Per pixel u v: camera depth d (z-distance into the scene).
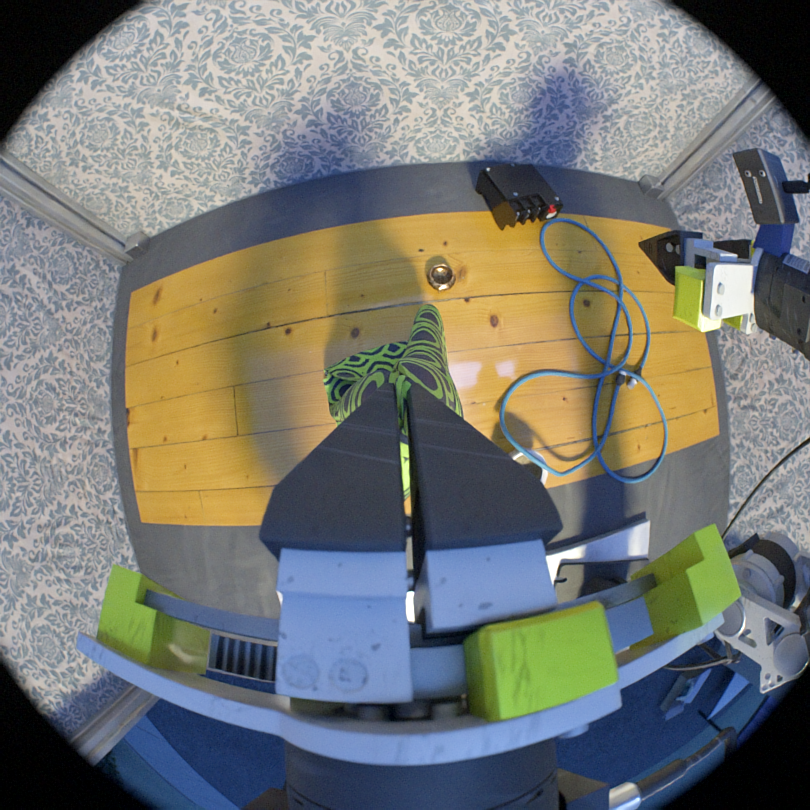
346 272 0.412
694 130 0.229
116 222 0.338
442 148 0.392
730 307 0.097
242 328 0.408
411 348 0.212
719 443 0.393
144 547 0.388
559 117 0.305
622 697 1.136
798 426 0.217
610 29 0.114
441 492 0.059
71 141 0.130
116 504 0.377
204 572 0.386
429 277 0.392
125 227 0.363
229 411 0.401
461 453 0.070
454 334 0.405
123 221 0.346
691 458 0.392
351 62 0.215
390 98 0.283
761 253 0.081
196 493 0.393
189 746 1.088
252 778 1.071
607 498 0.391
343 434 0.076
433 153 0.403
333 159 0.389
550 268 0.411
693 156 0.275
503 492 0.059
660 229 0.418
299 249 0.415
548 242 0.414
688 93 0.158
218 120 0.248
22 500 0.177
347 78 0.240
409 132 0.353
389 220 0.417
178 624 0.053
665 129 0.260
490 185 0.370
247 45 0.149
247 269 0.414
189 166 0.307
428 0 0.128
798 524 0.189
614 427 0.396
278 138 0.318
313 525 0.051
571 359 0.403
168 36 0.084
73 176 0.187
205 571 0.386
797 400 0.218
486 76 0.245
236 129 0.275
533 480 0.062
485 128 0.347
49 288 0.244
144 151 0.235
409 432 0.094
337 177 0.425
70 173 0.178
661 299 0.409
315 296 0.410
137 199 0.317
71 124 0.105
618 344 0.404
